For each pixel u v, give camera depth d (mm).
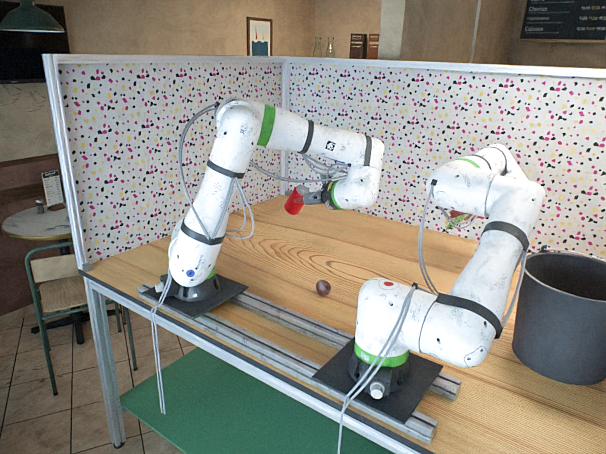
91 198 1724
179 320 1432
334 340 1309
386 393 1046
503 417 1082
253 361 1263
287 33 4492
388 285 1059
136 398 2038
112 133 1732
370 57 4386
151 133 1874
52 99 1513
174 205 2064
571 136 1776
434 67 1981
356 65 2195
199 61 1951
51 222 2639
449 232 2185
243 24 3995
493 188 1146
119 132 1754
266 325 1420
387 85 2161
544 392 1166
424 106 2085
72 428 2164
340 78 2296
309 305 1539
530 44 3691
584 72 1674
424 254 1956
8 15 2202
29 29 2183
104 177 1748
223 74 2119
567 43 3541
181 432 1864
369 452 1796
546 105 1797
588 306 1098
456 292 1002
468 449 991
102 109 1676
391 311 1013
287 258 1882
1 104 2627
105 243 1819
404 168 2229
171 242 1335
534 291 1192
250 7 4014
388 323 1016
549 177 1863
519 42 3734
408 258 1914
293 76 2459
